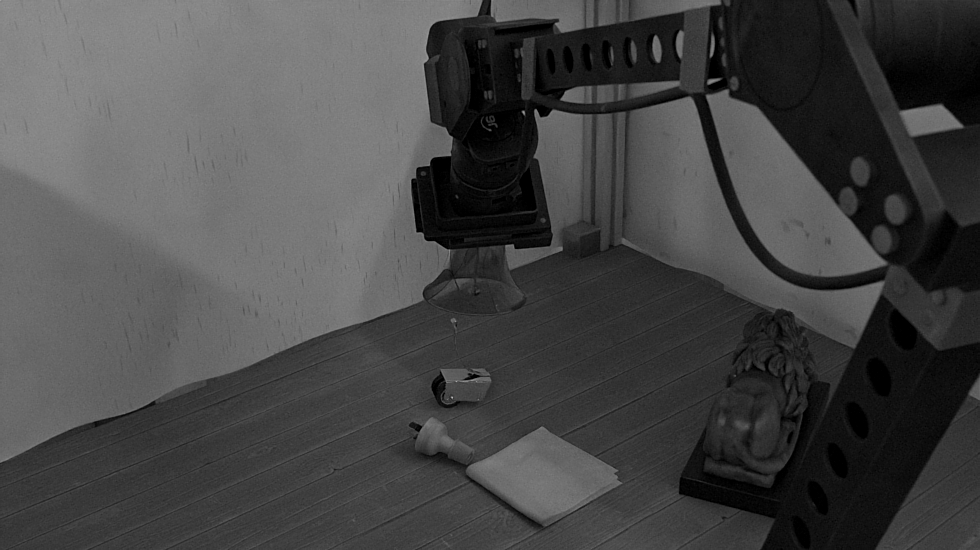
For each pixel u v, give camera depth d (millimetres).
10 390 1107
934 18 381
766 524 1004
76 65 1040
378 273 1351
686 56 507
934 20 381
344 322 1350
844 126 374
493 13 1321
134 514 1041
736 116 1322
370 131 1270
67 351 1137
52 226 1079
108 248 1121
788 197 1300
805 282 481
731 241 1393
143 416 1190
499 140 827
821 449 470
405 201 1337
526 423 1159
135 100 1091
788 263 1332
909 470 455
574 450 1106
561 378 1236
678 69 526
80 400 1166
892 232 359
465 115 773
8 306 1081
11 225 1057
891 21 376
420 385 1230
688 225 1441
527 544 989
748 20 417
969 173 362
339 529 1014
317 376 1253
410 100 1293
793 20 390
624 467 1086
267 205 1227
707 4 1306
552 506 1027
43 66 1019
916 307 394
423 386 1228
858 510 465
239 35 1136
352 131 1254
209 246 1191
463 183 869
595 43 607
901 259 359
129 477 1093
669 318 1352
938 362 399
